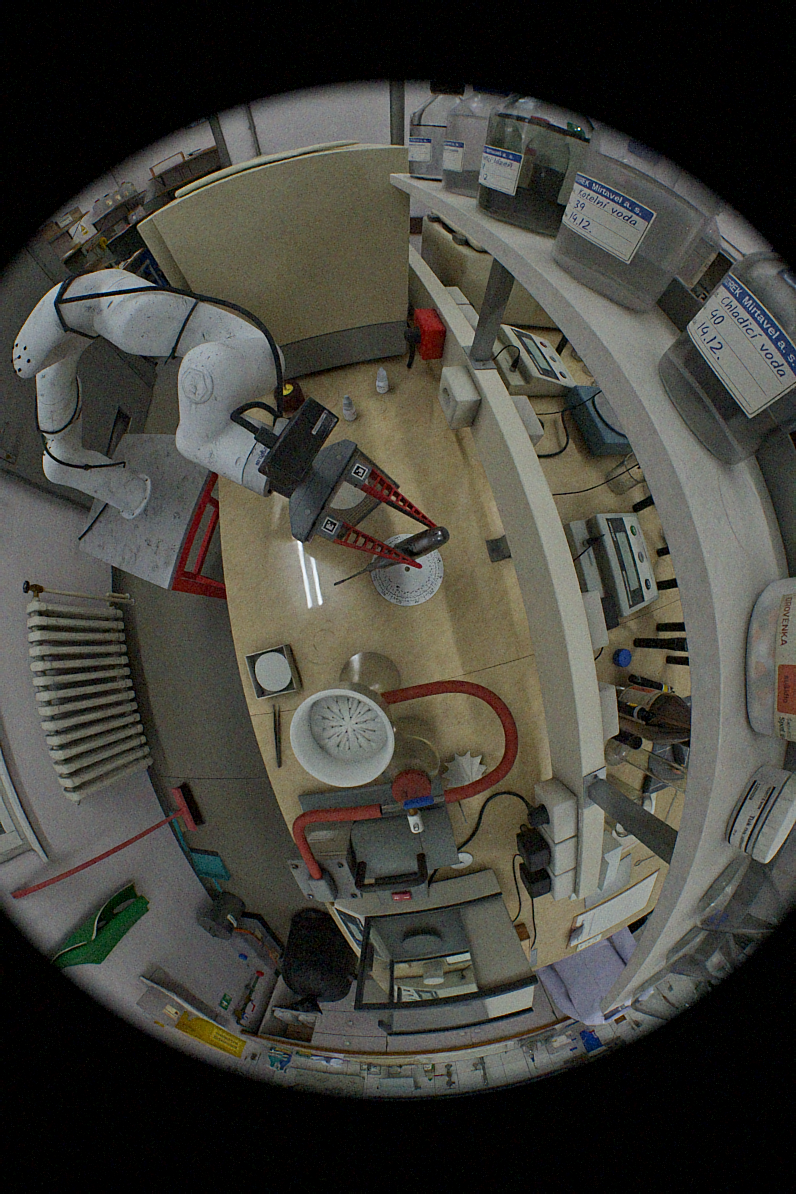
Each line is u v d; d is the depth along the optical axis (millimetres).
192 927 749
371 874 336
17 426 457
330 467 306
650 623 514
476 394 402
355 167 124
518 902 438
